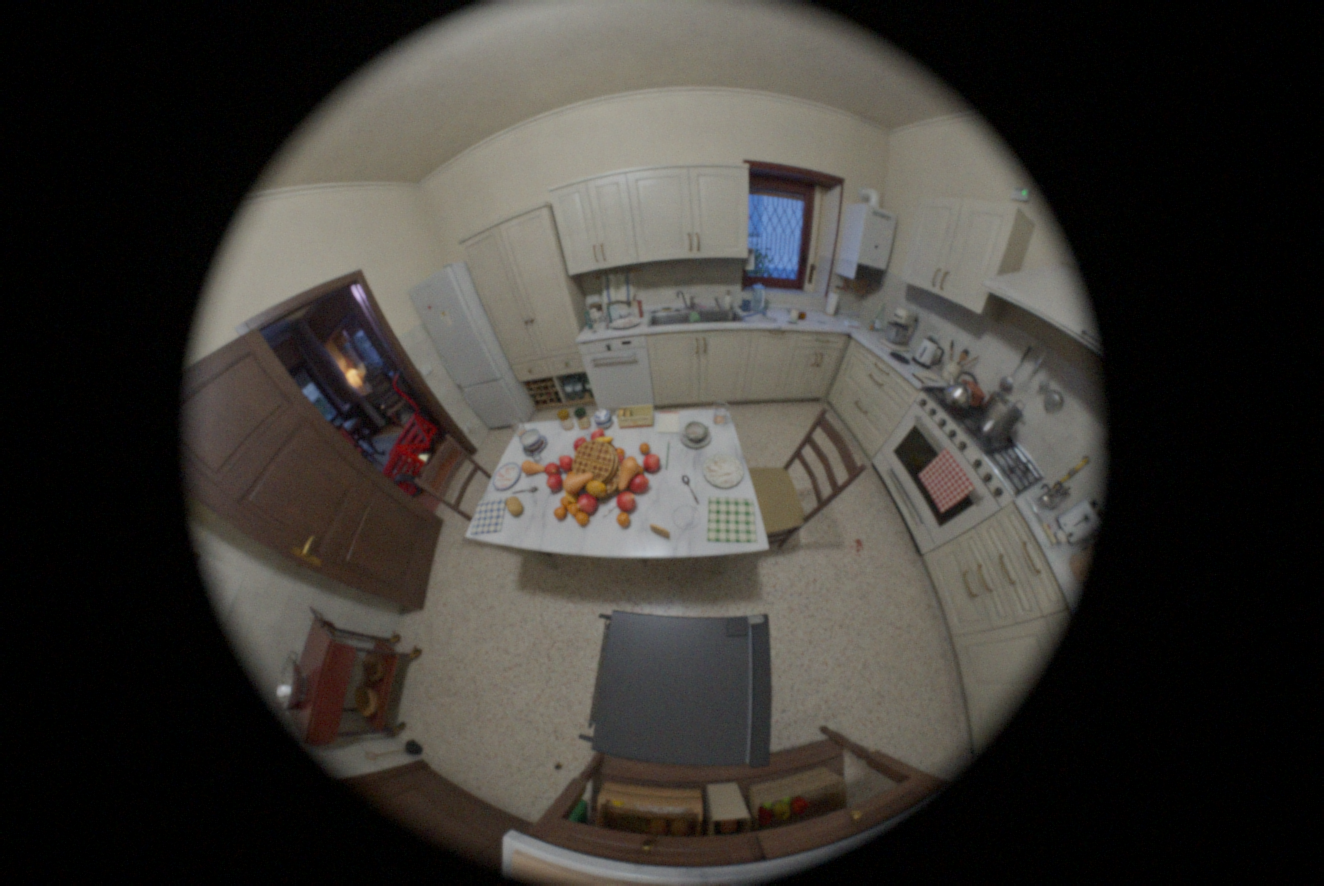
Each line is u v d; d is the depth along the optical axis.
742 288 1.884
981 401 0.618
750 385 2.072
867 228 1.034
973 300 0.481
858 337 1.432
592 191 1.131
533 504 0.858
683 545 0.685
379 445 2.848
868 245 1.134
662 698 0.442
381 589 0.801
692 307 1.989
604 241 1.419
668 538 0.704
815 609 0.933
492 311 1.708
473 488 1.913
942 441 0.775
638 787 0.332
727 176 1.009
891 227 0.941
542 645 0.982
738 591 1.121
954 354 0.835
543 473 0.971
